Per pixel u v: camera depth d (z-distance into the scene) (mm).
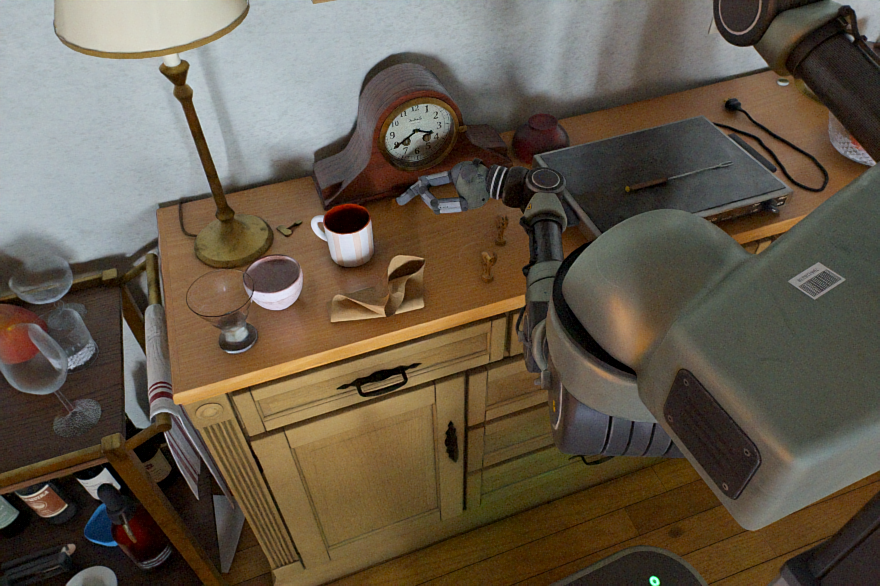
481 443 1476
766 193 1244
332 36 1223
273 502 1361
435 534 1739
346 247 1153
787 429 307
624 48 1470
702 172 1288
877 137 718
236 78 1216
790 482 310
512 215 1287
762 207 1245
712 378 333
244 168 1351
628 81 1539
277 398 1122
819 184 1331
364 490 1444
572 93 1507
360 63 1278
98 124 1191
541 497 1813
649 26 1453
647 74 1545
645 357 408
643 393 401
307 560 1581
